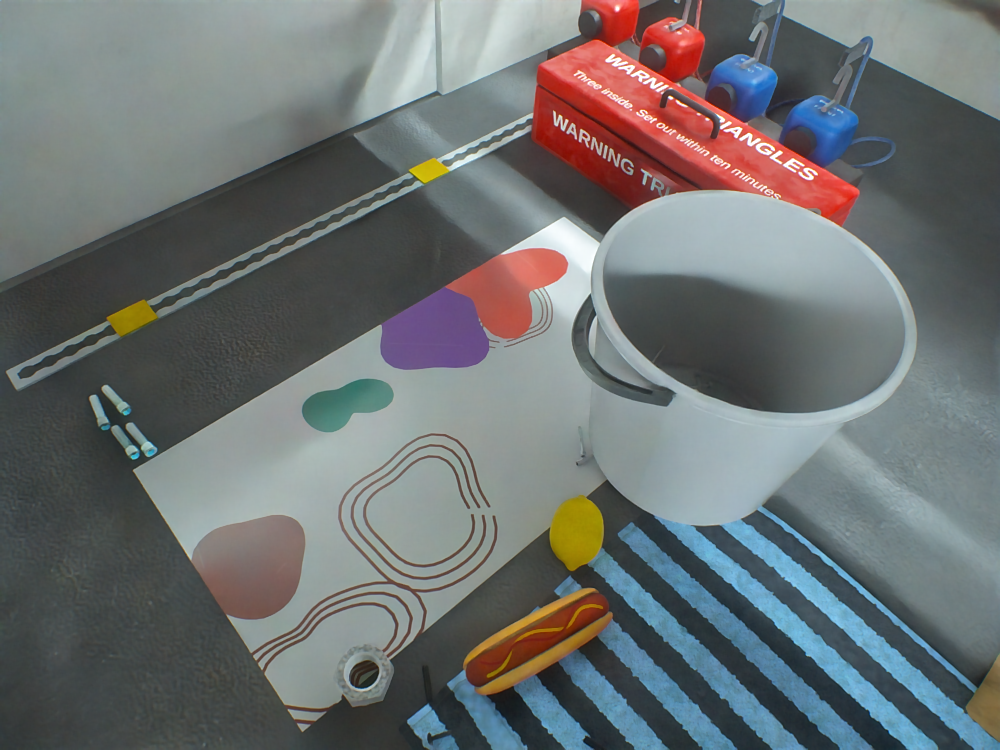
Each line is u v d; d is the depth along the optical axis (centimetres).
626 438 67.5
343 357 87.0
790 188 89.3
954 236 104.8
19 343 86.6
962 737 63.3
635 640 67.5
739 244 73.9
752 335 80.3
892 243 103.3
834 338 71.0
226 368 85.5
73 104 83.8
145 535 72.5
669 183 96.7
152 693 63.6
